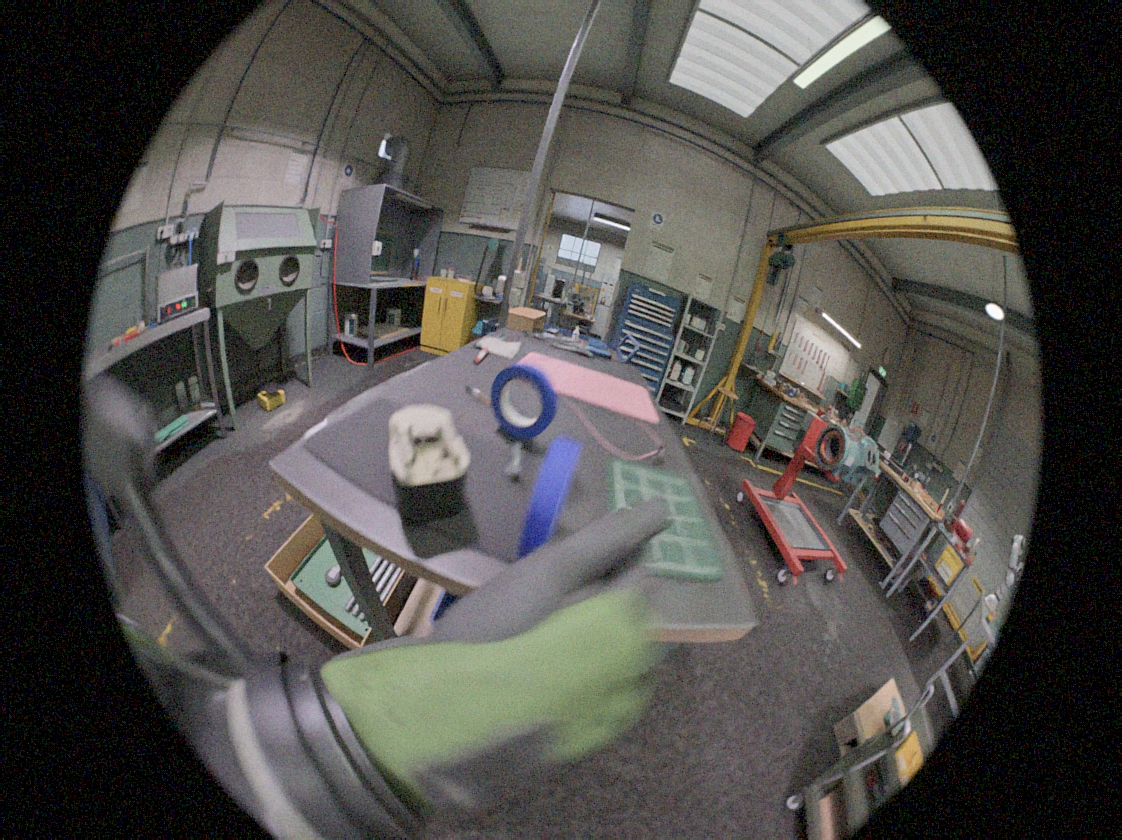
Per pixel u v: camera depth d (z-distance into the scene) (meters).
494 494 0.355
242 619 0.370
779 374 3.308
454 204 2.986
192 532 0.393
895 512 1.300
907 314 2.250
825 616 1.018
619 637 0.066
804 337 3.024
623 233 6.536
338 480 0.279
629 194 2.769
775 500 1.920
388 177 2.070
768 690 0.678
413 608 0.688
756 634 0.980
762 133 1.788
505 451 0.447
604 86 2.133
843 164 1.235
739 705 0.644
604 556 0.094
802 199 2.262
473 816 0.248
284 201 1.157
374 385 2.216
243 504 0.737
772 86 1.001
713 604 0.269
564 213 6.172
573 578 0.083
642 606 0.079
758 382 3.337
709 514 0.435
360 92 1.161
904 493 1.233
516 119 2.468
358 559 0.379
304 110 0.759
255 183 0.760
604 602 0.076
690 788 0.356
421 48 1.312
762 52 0.664
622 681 0.063
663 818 0.263
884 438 2.913
